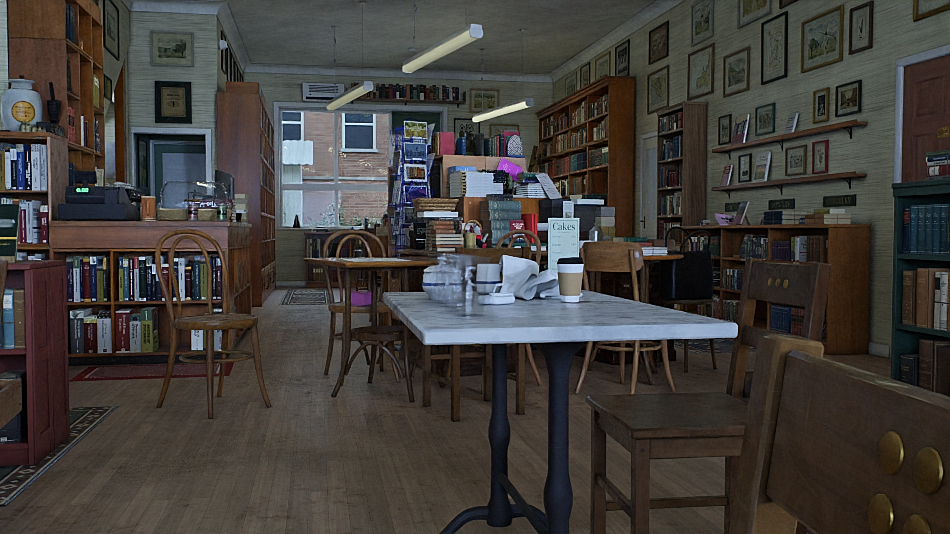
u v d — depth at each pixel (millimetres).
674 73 9740
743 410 2087
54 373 3506
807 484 514
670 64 9848
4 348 3245
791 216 6962
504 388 2315
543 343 1703
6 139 5687
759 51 7871
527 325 1585
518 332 1545
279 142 13989
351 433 3811
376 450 3515
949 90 5517
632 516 1925
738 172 8237
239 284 6900
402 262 4398
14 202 5646
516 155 6964
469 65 13816
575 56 13039
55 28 6023
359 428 3907
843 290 6243
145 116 9999
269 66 13747
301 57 13188
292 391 4809
